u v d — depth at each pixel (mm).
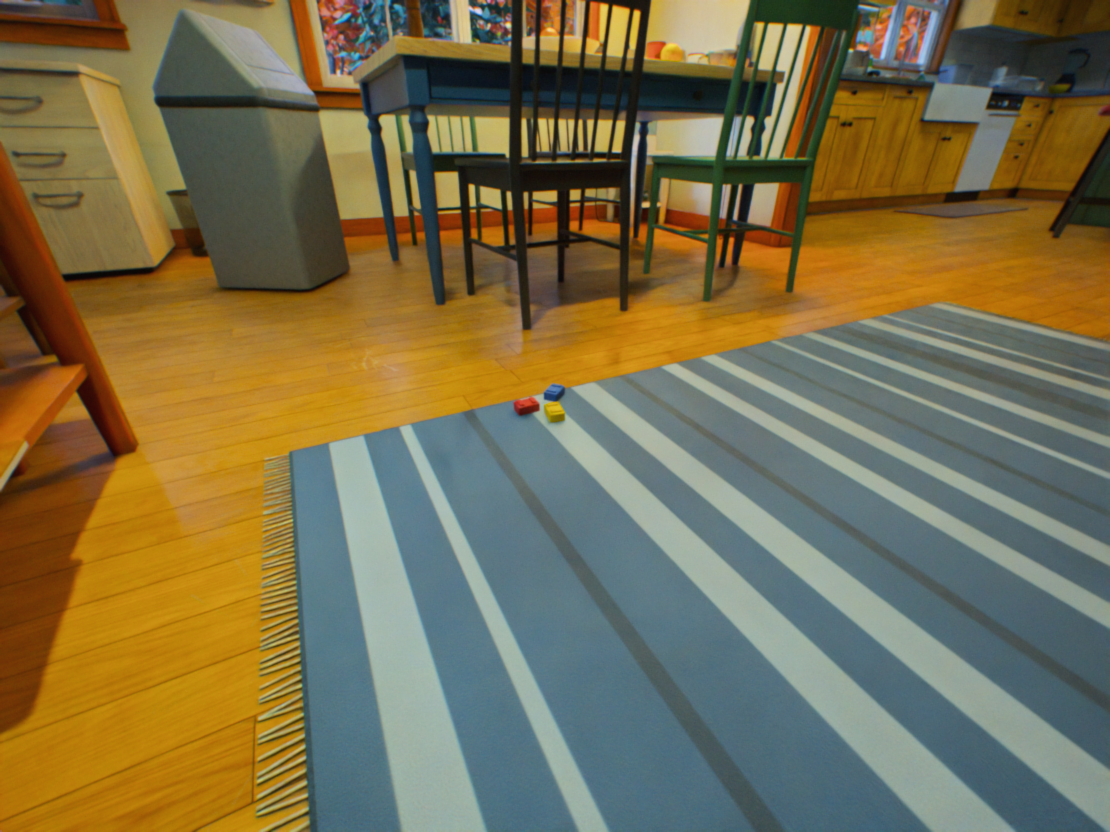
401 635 559
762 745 458
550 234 3005
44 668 529
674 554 670
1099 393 1106
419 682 511
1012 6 4227
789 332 1471
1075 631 567
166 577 640
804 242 2794
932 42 4488
